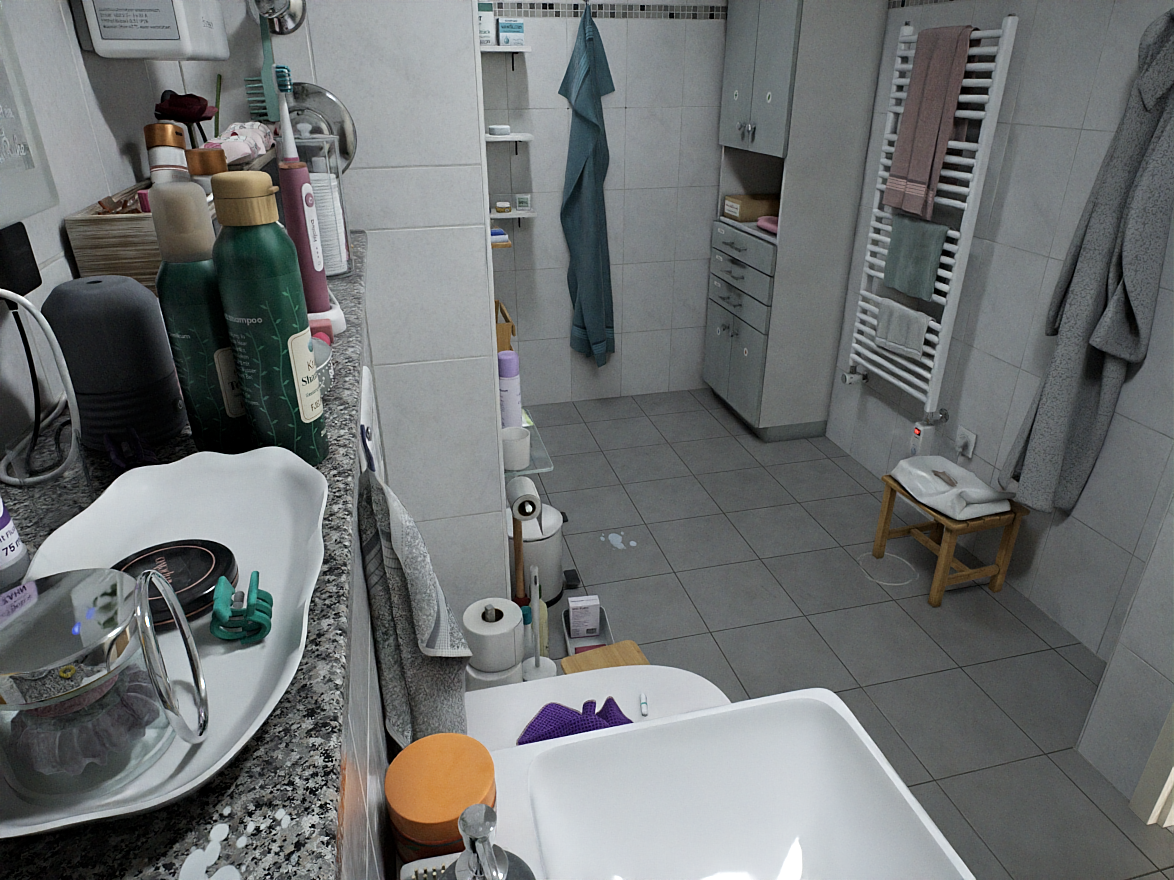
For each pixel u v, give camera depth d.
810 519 2.772
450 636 0.762
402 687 0.752
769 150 2.901
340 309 0.776
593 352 3.524
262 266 0.440
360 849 0.479
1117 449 1.993
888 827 0.699
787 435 3.348
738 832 0.739
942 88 2.327
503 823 0.664
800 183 2.873
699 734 0.774
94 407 0.507
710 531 2.701
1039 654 2.128
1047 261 2.145
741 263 3.242
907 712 1.937
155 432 0.529
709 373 3.718
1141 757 1.658
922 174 2.439
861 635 2.202
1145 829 1.637
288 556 0.403
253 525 0.432
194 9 0.785
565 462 3.181
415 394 1.400
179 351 0.486
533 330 3.564
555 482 3.026
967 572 2.317
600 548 2.607
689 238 3.562
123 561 0.377
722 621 2.259
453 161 1.248
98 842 0.259
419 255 1.298
